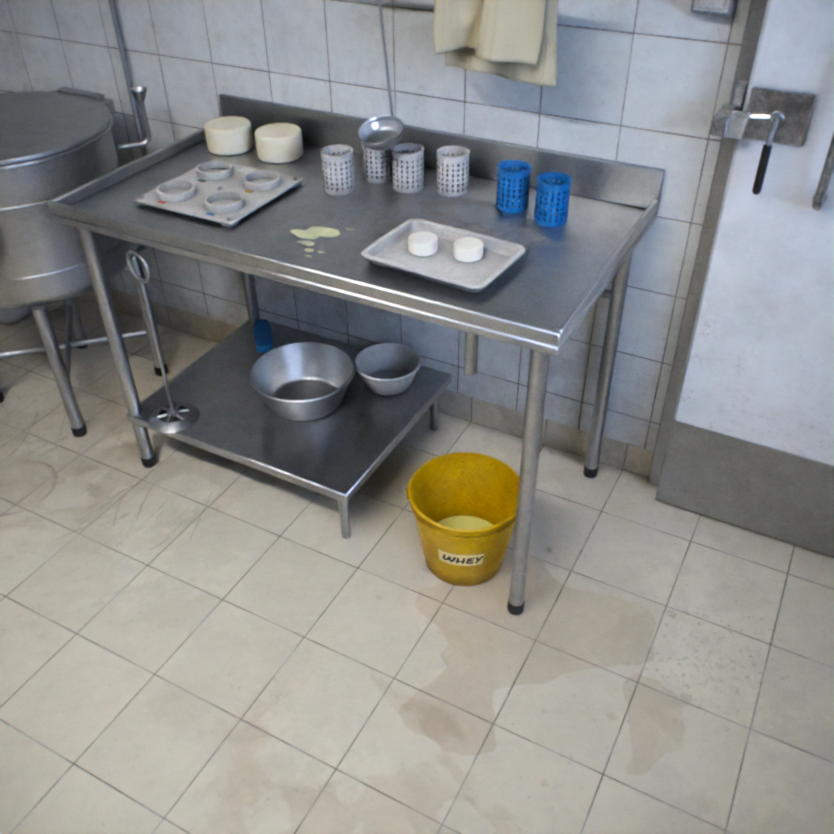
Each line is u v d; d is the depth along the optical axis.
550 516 2.337
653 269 2.089
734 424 2.111
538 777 1.735
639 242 2.067
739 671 1.931
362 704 1.875
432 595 2.119
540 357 1.595
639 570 2.177
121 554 2.242
